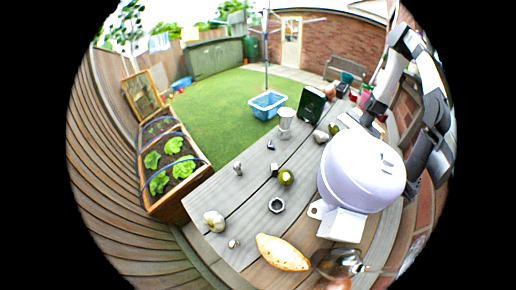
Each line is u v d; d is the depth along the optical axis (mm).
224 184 276
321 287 71
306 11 2206
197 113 2049
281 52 3961
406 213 119
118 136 601
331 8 1597
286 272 131
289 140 369
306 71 3770
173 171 739
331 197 162
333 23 2002
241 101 2231
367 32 1464
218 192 261
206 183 277
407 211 119
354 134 155
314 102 347
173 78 3352
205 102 2321
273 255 134
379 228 143
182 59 3197
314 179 275
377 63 1840
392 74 176
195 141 1555
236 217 221
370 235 142
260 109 1575
